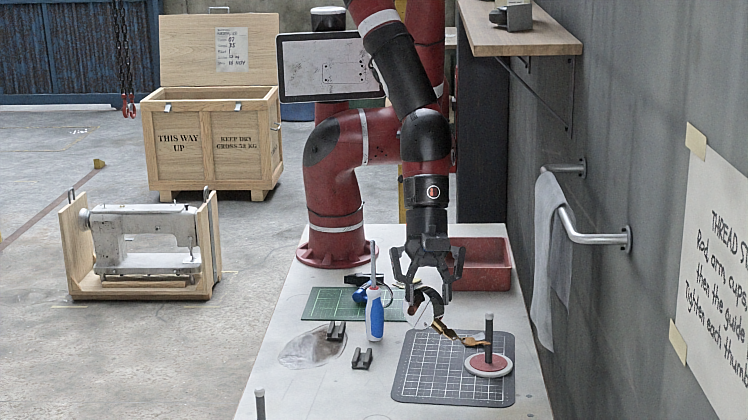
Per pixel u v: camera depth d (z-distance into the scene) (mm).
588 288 1387
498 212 2804
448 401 1603
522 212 2336
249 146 5249
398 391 1641
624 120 1129
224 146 5257
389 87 1800
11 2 7651
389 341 1836
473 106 2705
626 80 1116
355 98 2167
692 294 838
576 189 1493
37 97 7898
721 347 756
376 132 2081
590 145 1363
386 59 1794
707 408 800
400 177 1651
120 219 3980
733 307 726
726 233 742
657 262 971
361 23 1826
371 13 1812
